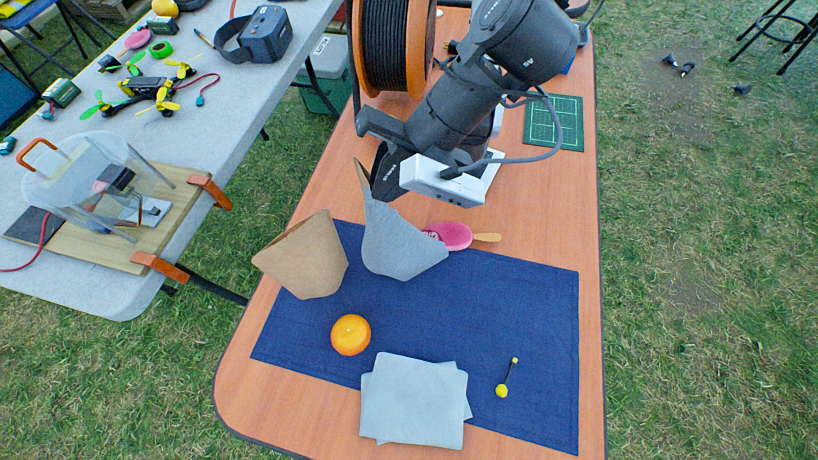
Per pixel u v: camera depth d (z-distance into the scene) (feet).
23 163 1.779
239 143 2.593
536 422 1.557
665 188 5.008
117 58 3.212
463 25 3.203
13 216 2.318
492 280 1.912
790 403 3.575
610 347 3.940
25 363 4.182
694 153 5.250
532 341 1.736
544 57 0.852
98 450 3.673
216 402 1.669
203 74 3.019
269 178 5.416
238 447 3.622
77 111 2.847
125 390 3.949
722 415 3.551
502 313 1.810
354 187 2.298
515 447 1.516
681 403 3.624
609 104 5.947
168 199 2.263
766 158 5.192
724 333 3.956
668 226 4.691
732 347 3.876
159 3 3.316
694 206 4.830
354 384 1.676
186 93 2.896
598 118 5.791
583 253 1.971
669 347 3.909
